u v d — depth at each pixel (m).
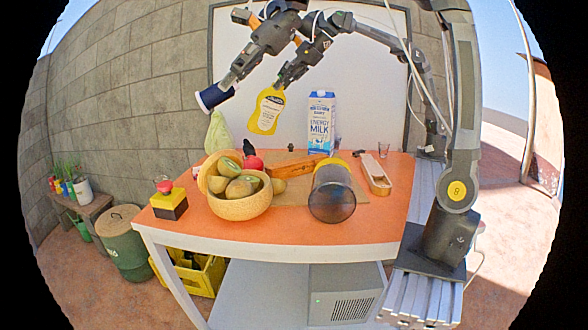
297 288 0.939
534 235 0.966
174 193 0.444
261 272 1.041
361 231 0.407
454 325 0.142
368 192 0.562
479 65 0.157
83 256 1.052
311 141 0.781
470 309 0.731
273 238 0.396
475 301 0.769
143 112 1.026
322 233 0.409
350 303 0.643
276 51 0.391
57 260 0.800
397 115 0.856
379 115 0.863
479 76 0.162
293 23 0.377
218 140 0.776
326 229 0.421
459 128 0.199
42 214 0.965
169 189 0.428
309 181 0.625
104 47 0.871
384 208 0.482
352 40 0.760
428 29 0.768
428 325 0.170
